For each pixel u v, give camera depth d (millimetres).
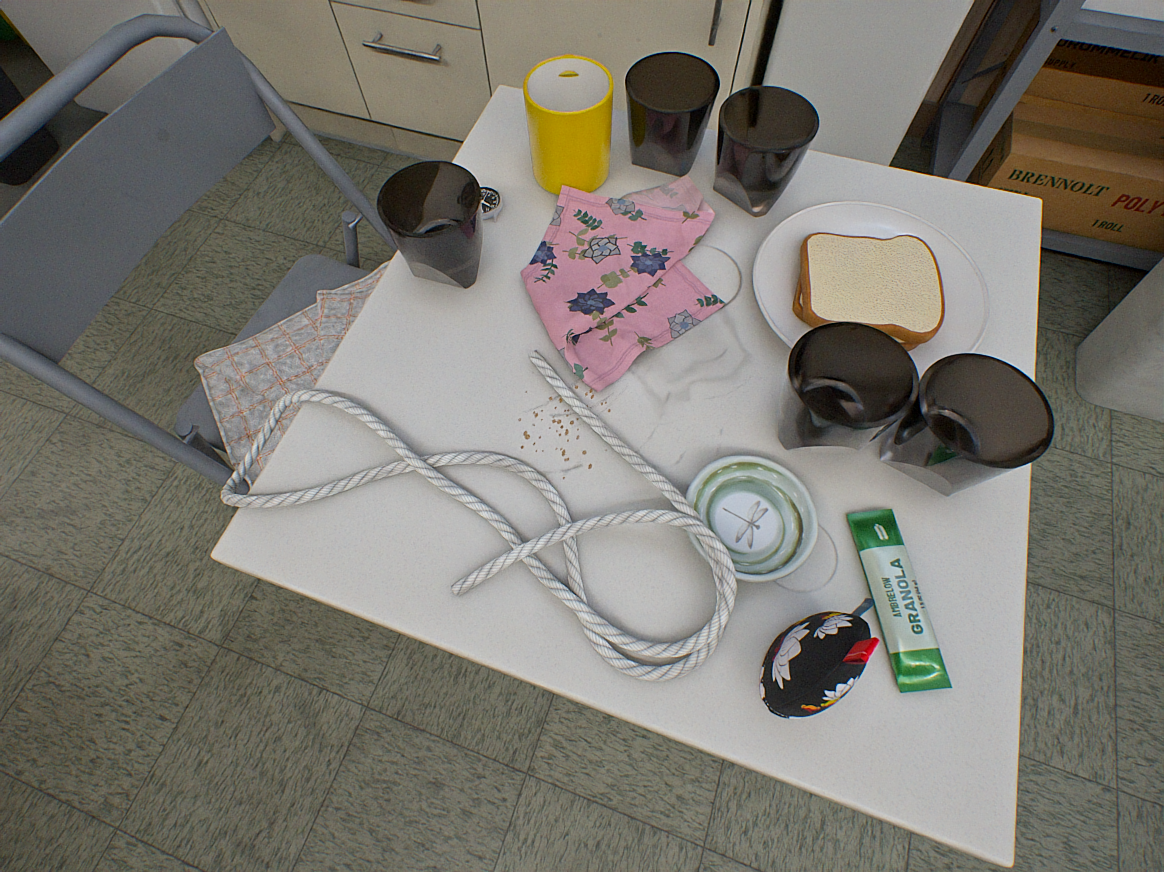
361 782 1060
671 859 999
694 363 543
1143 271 1483
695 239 590
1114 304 1444
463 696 1115
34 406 1409
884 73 1203
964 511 477
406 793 1051
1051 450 1289
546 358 550
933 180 630
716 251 597
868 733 413
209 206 1669
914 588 436
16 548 1262
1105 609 1147
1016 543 465
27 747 1099
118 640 1176
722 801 1032
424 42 1326
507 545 476
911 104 1235
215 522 1274
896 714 417
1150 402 1265
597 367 538
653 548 472
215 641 1170
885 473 493
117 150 662
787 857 996
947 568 459
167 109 690
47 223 618
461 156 665
